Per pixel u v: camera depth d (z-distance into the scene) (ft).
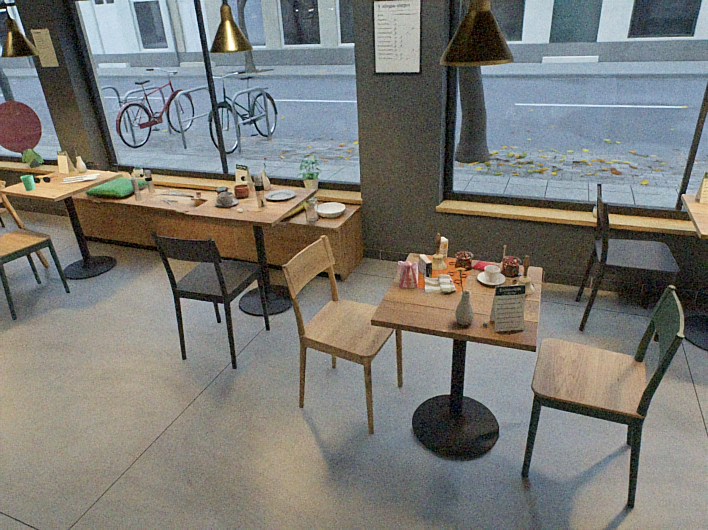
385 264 12.859
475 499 6.662
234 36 8.805
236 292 9.134
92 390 9.016
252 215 9.682
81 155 15.592
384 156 11.775
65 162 12.981
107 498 6.958
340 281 12.173
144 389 8.971
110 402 8.709
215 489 7.003
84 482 7.219
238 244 12.817
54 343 10.405
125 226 14.141
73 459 7.610
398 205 12.195
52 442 7.941
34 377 9.431
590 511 6.425
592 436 7.516
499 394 8.414
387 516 6.503
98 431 8.106
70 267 13.466
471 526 6.322
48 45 14.161
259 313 10.954
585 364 6.687
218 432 7.958
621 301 10.773
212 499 6.861
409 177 11.767
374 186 12.217
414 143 11.361
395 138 11.479
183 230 13.343
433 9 10.003
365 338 7.458
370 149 11.832
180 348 10.030
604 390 6.228
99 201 13.974
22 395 8.988
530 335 5.796
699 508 6.388
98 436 8.008
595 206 10.739
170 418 8.289
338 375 9.053
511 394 8.400
